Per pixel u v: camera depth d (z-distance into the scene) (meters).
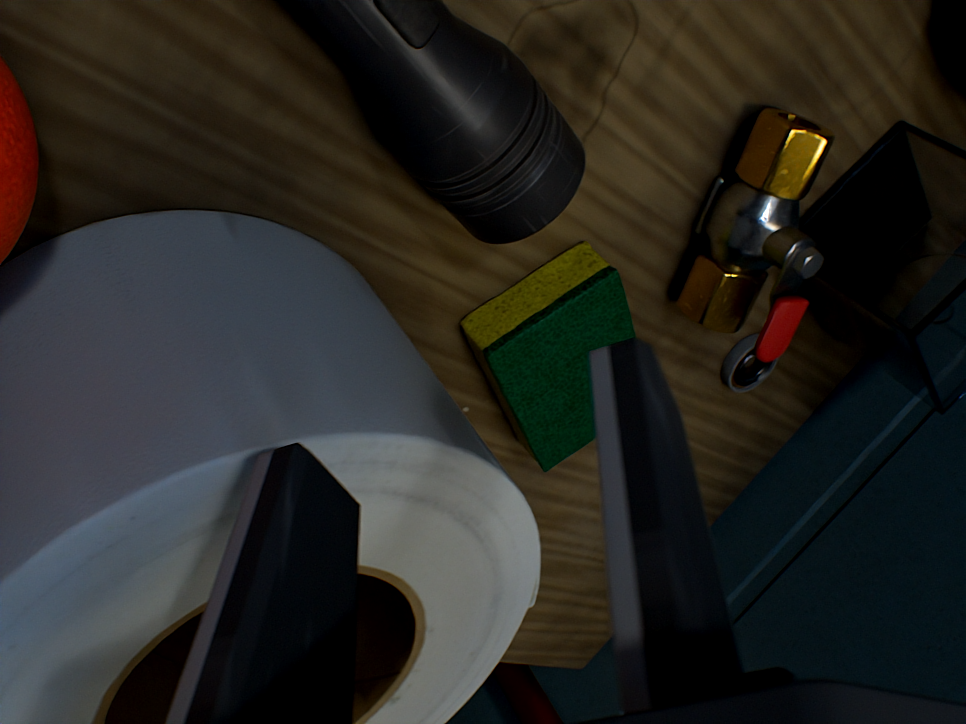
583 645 0.521
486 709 0.585
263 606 0.117
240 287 0.216
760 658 0.477
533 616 0.472
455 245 0.299
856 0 0.324
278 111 0.241
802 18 0.316
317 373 0.194
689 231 0.353
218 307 0.206
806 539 0.483
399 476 0.191
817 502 0.483
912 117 0.381
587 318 0.317
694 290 0.351
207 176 0.242
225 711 0.105
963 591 0.423
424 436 0.192
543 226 0.252
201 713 0.105
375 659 0.247
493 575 0.232
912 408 0.468
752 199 0.325
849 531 0.467
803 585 0.474
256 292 0.216
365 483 0.187
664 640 0.087
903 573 0.443
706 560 0.109
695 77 0.308
